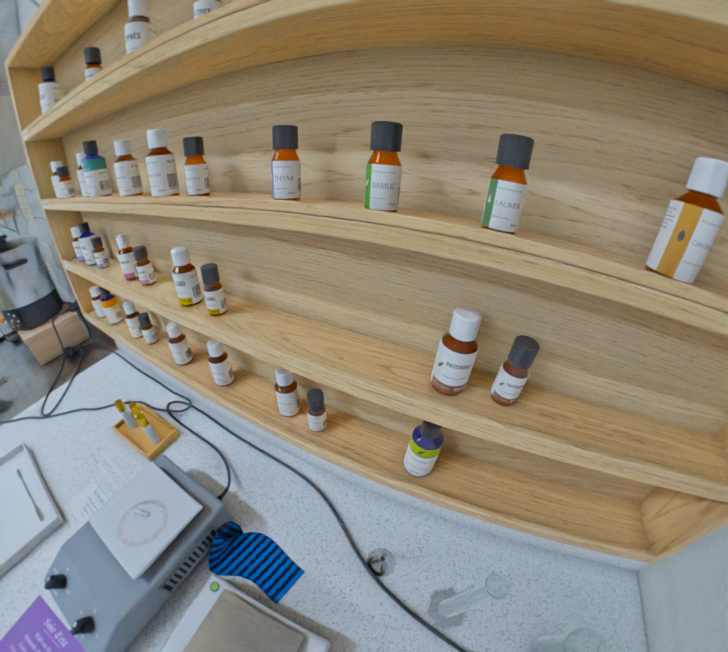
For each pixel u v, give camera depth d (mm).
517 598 324
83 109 263
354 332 331
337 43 173
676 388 198
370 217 176
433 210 231
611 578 324
